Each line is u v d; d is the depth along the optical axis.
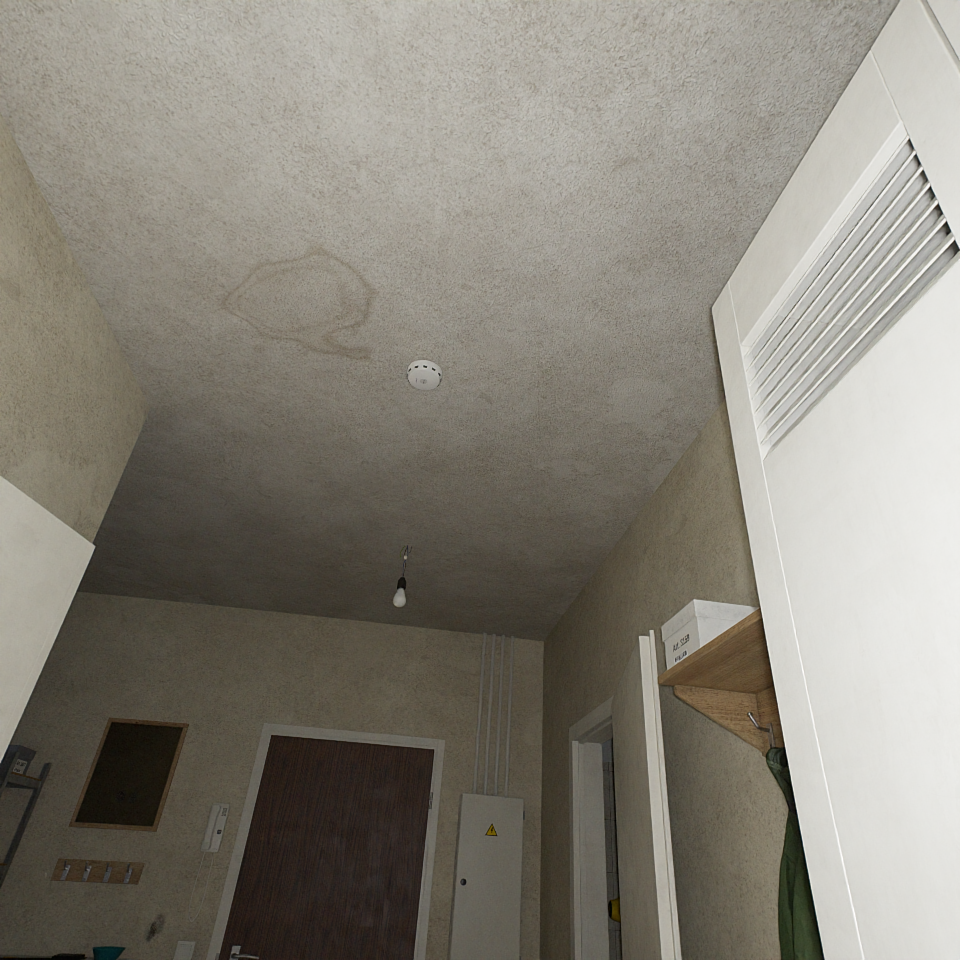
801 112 1.303
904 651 0.566
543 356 1.938
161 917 3.254
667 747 2.139
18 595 1.325
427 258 1.660
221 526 3.084
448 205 1.526
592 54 1.236
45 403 1.698
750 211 1.490
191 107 1.378
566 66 1.256
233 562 3.448
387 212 1.554
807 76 1.248
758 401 0.894
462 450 2.396
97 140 1.458
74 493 1.891
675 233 1.550
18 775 3.213
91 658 3.804
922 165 0.628
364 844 3.491
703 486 2.117
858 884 0.589
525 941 3.403
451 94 1.314
